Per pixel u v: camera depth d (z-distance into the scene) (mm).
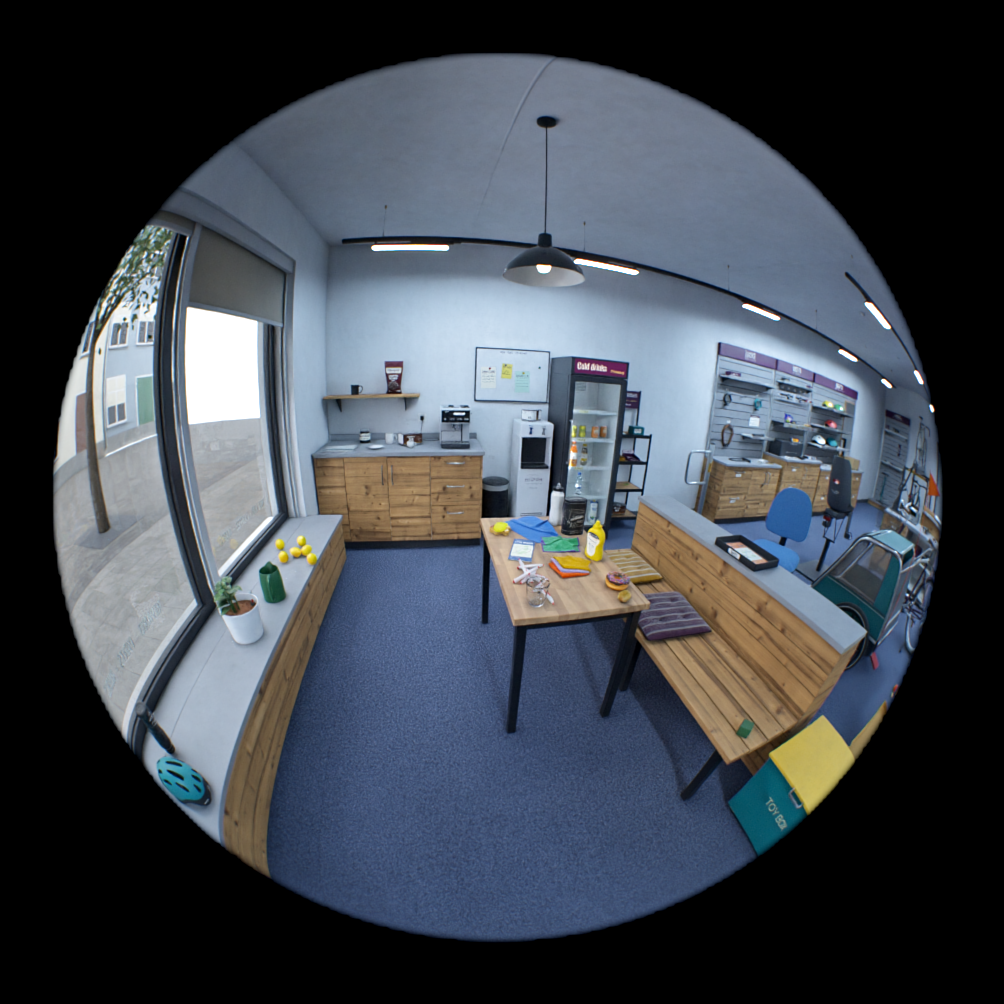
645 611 1717
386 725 1544
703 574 1739
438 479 3138
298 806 1019
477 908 684
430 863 891
